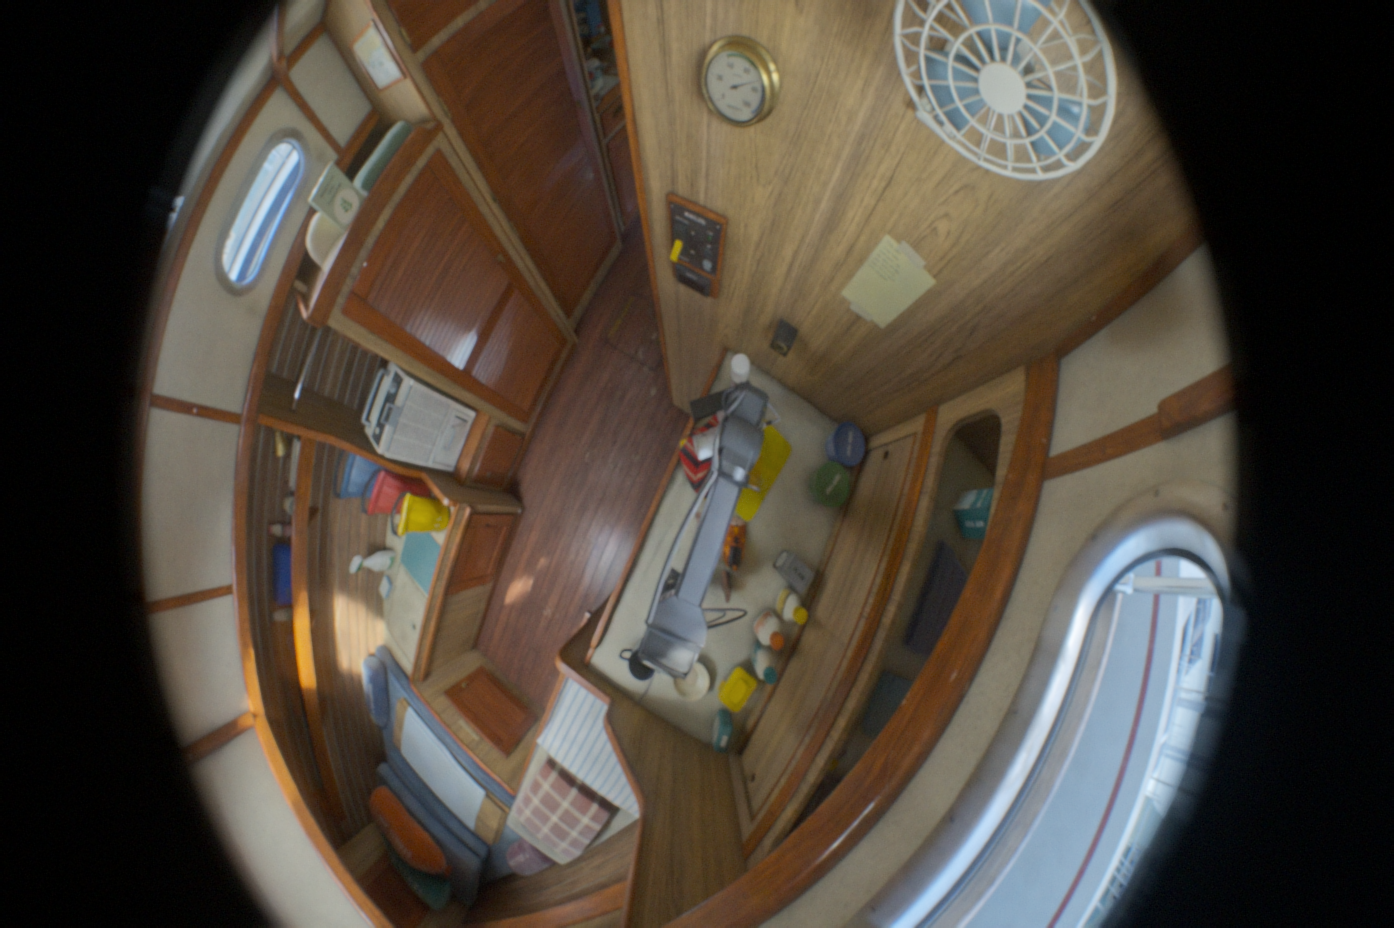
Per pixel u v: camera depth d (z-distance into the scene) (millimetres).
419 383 895
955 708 175
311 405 596
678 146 388
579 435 1742
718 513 393
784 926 138
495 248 897
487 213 795
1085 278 120
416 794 795
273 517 480
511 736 1215
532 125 785
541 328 1393
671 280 744
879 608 472
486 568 1464
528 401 1555
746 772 639
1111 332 107
